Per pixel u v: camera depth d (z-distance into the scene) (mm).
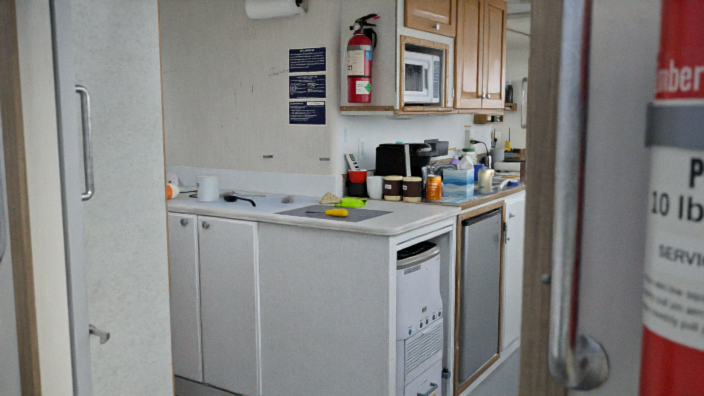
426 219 2502
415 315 2533
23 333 1121
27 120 1082
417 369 2580
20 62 1066
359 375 2440
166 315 1829
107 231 1645
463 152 4206
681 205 441
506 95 7032
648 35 562
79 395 1204
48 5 1100
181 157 3601
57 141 1151
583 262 613
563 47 534
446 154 3940
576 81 530
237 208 2758
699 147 423
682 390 450
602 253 603
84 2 1546
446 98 3311
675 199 445
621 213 590
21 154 1074
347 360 2462
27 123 1083
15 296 1122
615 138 585
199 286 2832
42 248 1121
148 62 1717
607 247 600
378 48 2920
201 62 3441
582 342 617
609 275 601
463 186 3107
